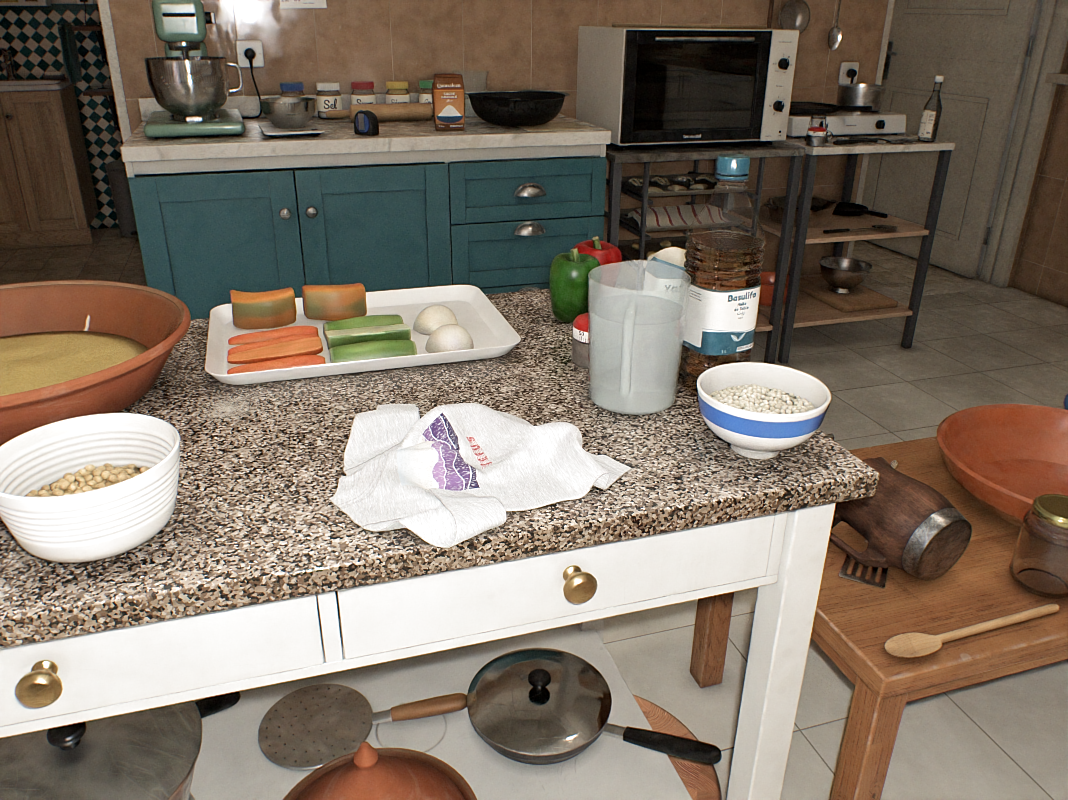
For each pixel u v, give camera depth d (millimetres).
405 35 2896
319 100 2797
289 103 2409
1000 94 3979
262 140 2368
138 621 672
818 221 3206
